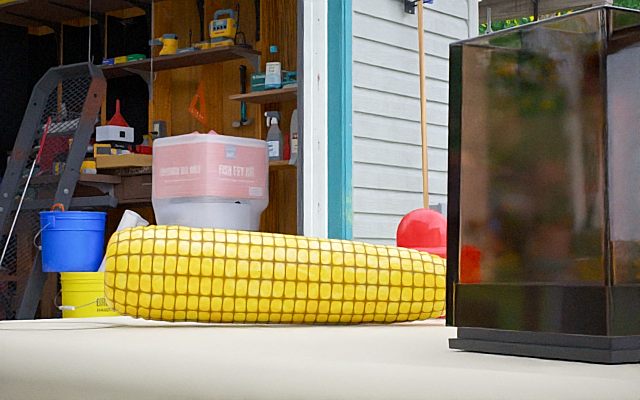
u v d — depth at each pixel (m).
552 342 0.363
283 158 5.818
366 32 4.845
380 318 0.571
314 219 4.709
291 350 0.404
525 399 0.304
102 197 5.758
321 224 4.685
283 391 0.357
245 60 6.387
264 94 5.799
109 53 6.925
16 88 7.288
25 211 6.158
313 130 4.735
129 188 6.104
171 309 0.553
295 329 0.540
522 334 0.374
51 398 0.430
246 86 6.373
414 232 0.654
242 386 0.369
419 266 0.570
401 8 5.045
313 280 0.557
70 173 5.911
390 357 0.372
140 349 0.418
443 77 5.273
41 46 7.522
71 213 5.402
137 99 6.920
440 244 0.654
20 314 5.645
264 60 6.146
